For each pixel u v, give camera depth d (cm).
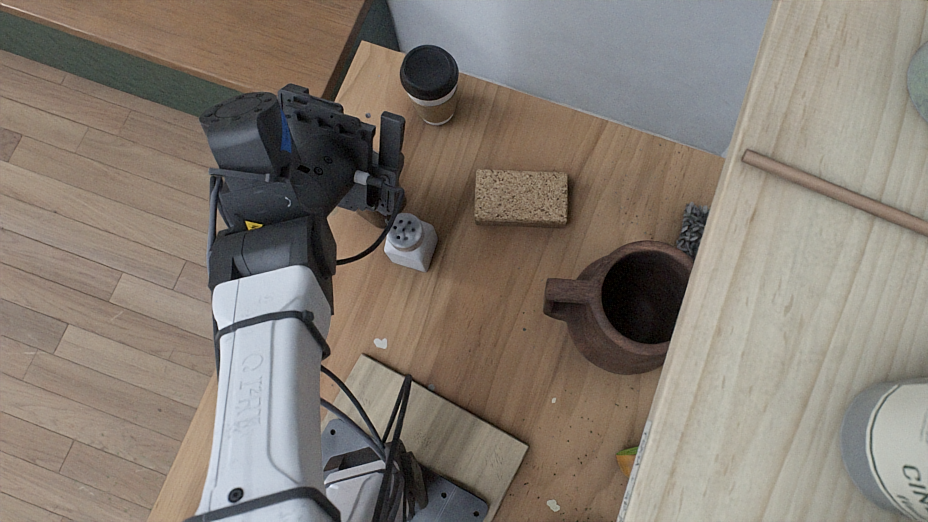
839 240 37.9
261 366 37.7
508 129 82.5
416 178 81.1
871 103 39.8
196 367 165.3
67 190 175.9
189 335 167.1
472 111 83.0
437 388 75.5
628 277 75.3
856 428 34.0
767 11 113.2
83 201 175.2
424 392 74.2
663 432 35.6
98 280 170.5
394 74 84.2
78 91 182.3
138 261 171.5
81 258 171.8
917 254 37.7
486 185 77.8
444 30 156.6
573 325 68.4
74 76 183.2
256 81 136.6
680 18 122.8
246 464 33.5
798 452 35.3
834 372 36.3
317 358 42.7
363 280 78.3
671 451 35.4
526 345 76.5
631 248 61.1
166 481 73.4
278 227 45.8
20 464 160.5
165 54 138.1
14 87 182.6
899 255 37.7
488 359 76.2
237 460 33.8
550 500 72.7
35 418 162.9
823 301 37.1
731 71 132.8
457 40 158.9
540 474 73.3
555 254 78.9
